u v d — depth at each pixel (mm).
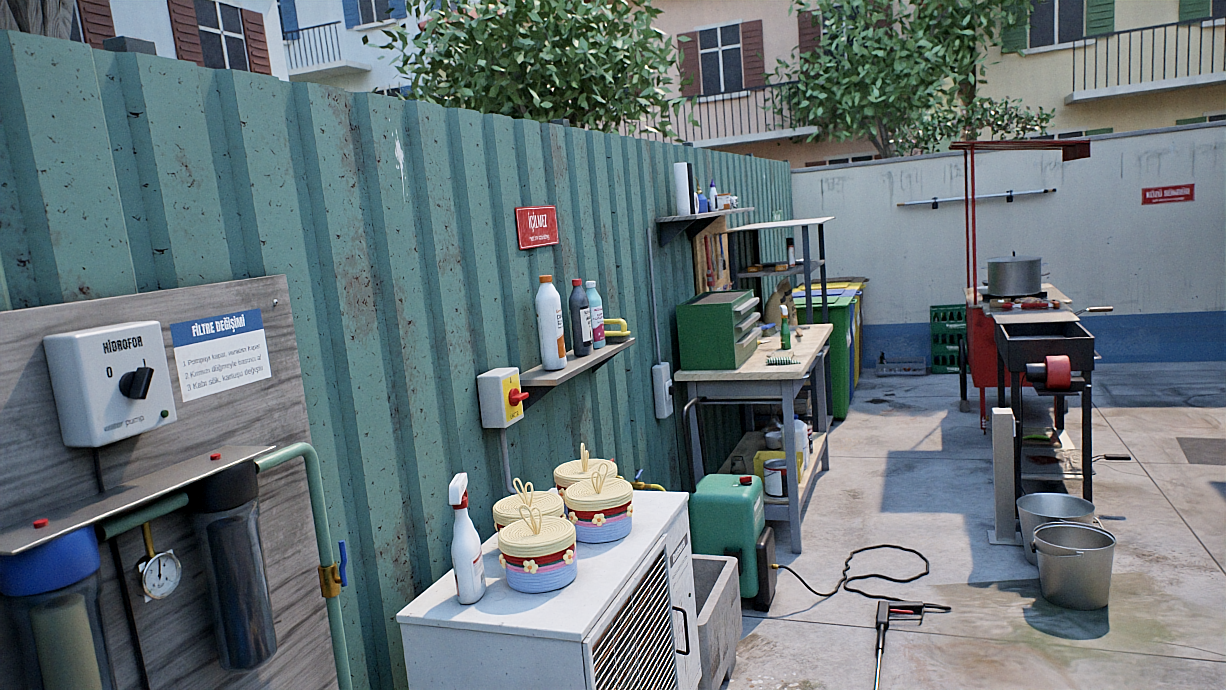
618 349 2916
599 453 3186
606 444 3225
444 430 2193
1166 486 4405
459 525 1790
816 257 7984
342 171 1812
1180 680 2763
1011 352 4037
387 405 1934
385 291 1964
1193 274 6948
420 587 2071
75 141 1250
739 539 3369
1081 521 3504
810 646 3158
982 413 5673
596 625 1692
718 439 4918
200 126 1463
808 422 5395
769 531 3525
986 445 5343
